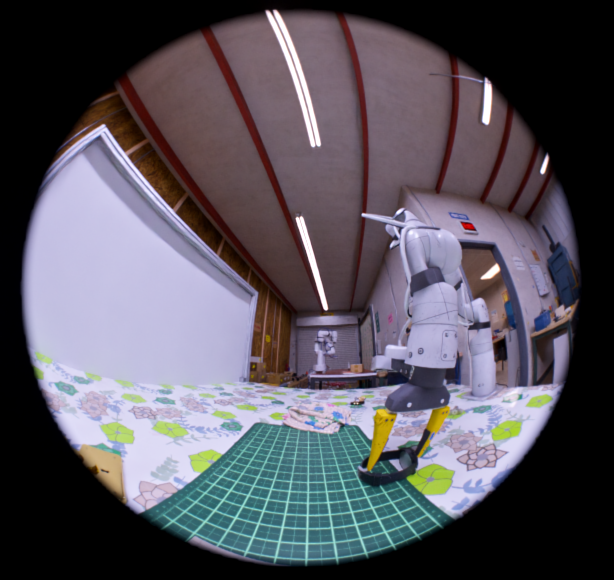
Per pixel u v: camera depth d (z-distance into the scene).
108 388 0.153
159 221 0.490
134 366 0.328
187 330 0.645
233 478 0.101
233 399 0.542
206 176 1.683
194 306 0.712
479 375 0.233
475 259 2.021
